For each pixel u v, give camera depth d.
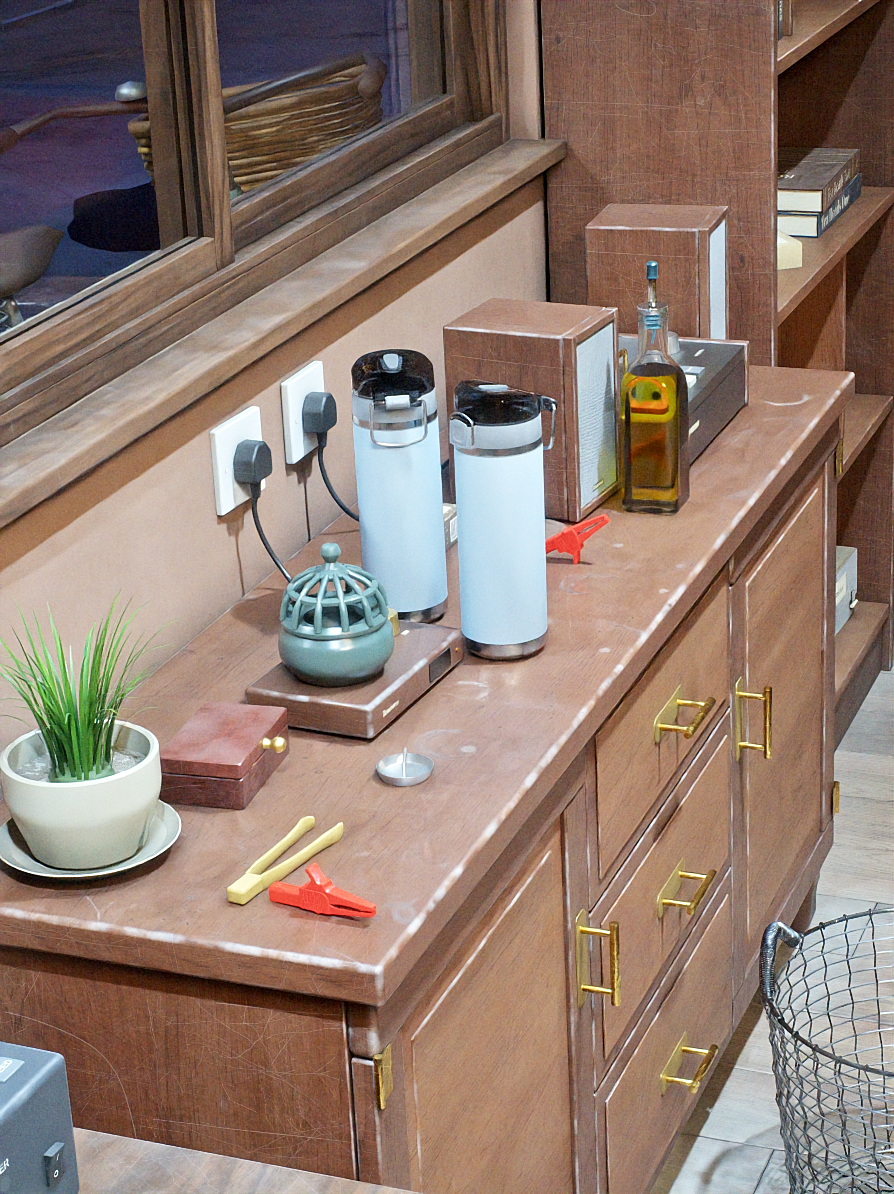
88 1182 1.548
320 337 2.685
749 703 2.897
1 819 2.104
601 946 2.422
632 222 3.058
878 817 3.700
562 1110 2.379
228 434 2.482
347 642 2.210
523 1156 2.275
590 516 2.713
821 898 3.485
